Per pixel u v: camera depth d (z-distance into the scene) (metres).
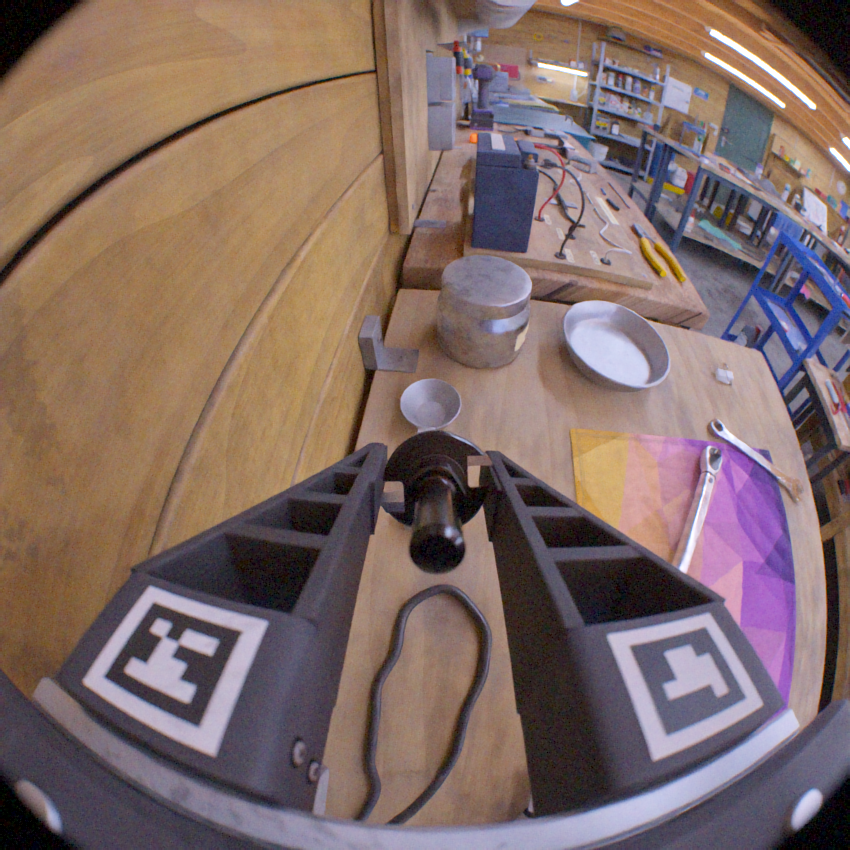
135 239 0.071
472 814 0.144
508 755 0.172
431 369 0.348
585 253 0.411
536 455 0.297
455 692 0.201
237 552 0.052
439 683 0.205
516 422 0.314
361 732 0.185
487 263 0.316
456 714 0.192
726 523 0.249
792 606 0.188
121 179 0.057
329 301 0.237
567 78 2.547
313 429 0.238
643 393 0.329
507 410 0.321
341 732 0.184
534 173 0.310
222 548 0.051
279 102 0.114
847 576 0.579
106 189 0.053
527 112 1.190
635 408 0.320
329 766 0.168
